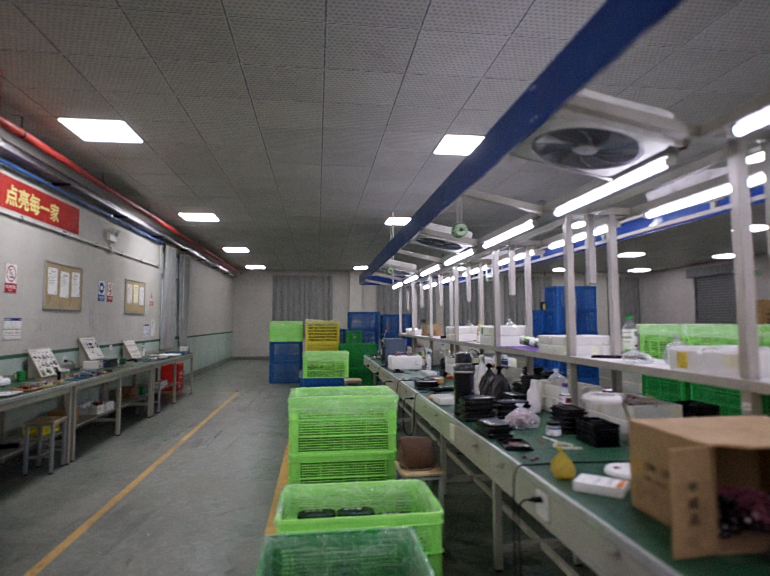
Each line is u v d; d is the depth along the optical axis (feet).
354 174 21.747
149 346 30.441
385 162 20.134
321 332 35.621
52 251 19.260
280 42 11.466
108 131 16.639
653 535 4.386
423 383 13.901
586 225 9.650
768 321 18.904
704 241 40.782
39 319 18.381
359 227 33.934
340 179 22.473
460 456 16.594
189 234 36.258
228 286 57.354
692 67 12.702
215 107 14.907
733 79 13.348
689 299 58.700
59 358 19.818
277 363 36.877
